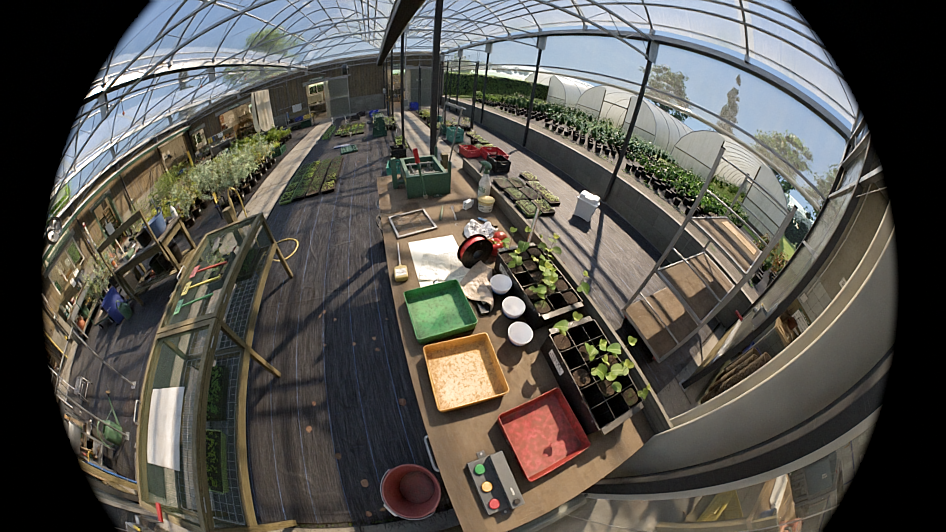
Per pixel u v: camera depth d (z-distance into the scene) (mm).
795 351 210
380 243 2499
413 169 1688
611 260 2654
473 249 1012
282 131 5729
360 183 3510
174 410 451
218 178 2612
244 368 1000
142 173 2692
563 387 730
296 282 2038
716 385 1408
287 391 1351
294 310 1824
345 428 1274
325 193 3276
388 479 955
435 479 960
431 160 1717
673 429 551
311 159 4523
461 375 761
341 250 2388
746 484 190
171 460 289
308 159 4543
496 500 483
